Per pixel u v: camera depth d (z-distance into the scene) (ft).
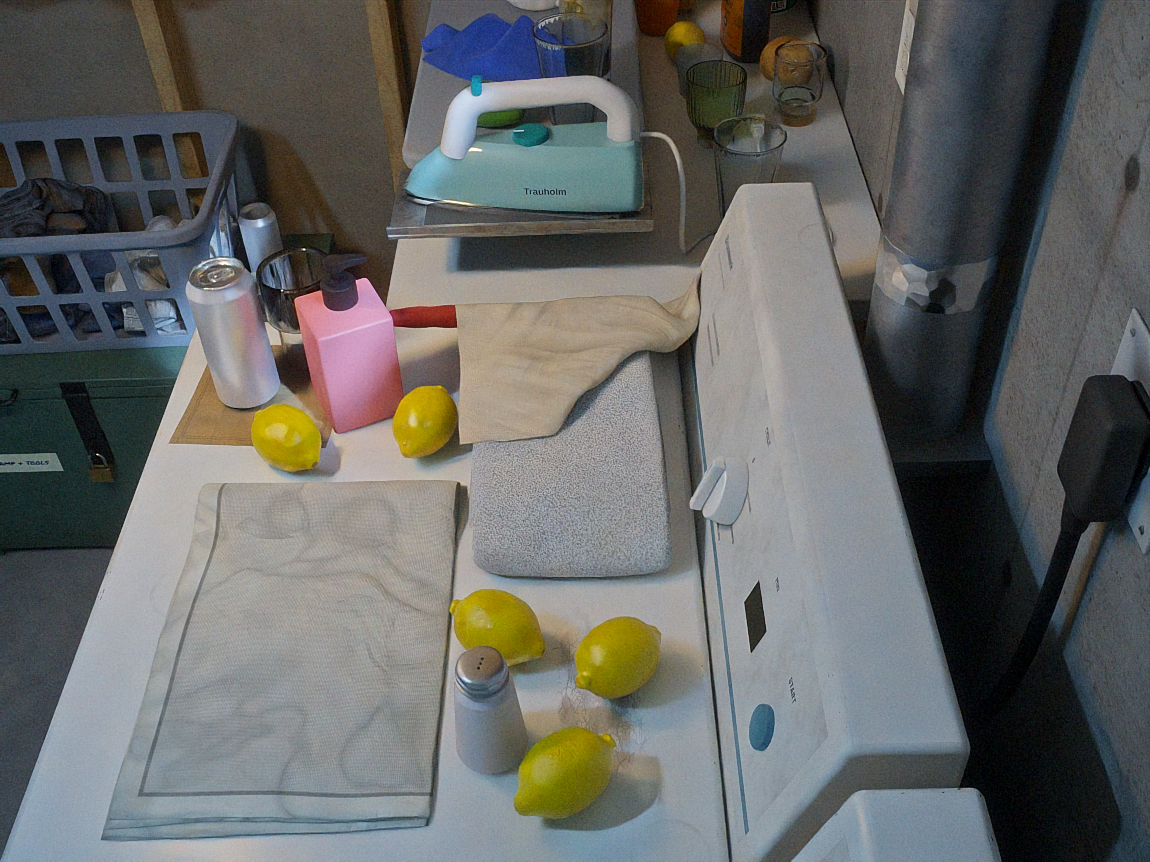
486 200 4.561
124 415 7.021
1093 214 2.872
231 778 3.135
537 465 3.728
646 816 3.040
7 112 7.782
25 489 7.433
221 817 3.060
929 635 2.768
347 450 4.058
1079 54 2.929
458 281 4.820
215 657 3.423
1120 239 2.727
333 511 3.766
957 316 3.400
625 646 3.189
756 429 3.495
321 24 7.384
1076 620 3.044
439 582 3.605
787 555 3.081
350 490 3.810
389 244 8.461
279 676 3.370
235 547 3.724
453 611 3.390
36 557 7.825
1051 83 3.113
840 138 5.517
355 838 3.026
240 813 3.062
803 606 2.921
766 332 3.614
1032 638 3.084
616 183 4.446
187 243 6.471
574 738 2.982
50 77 7.619
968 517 3.926
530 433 3.813
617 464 3.715
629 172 4.431
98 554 7.824
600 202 4.494
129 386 6.880
